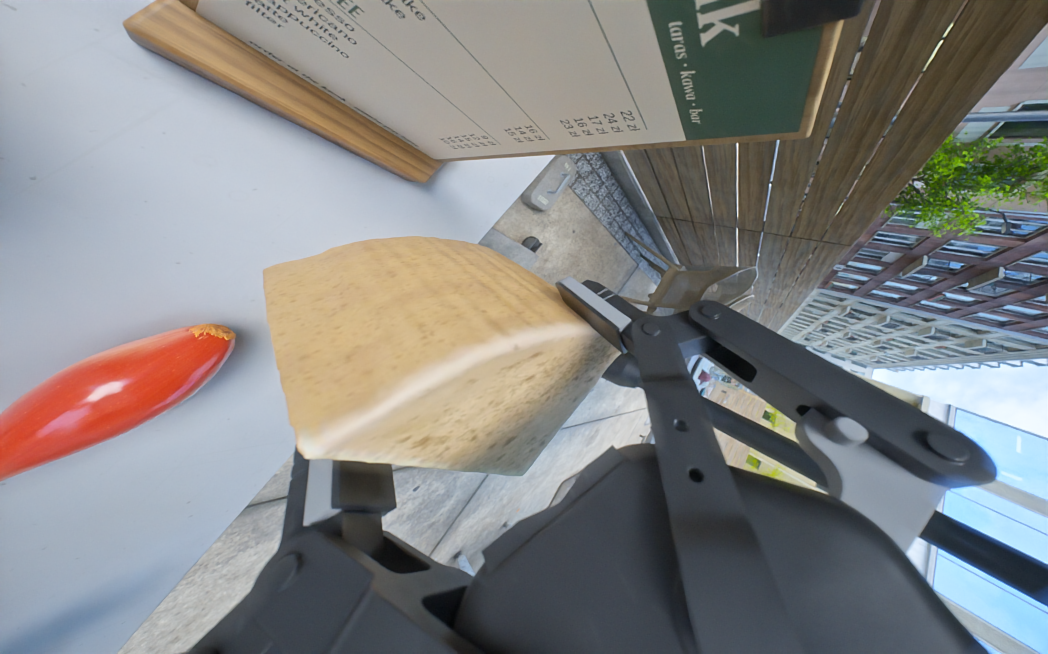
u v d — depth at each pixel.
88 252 0.119
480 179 0.247
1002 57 0.589
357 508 0.066
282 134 0.150
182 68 0.122
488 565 0.051
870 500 0.053
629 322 0.092
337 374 0.073
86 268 0.120
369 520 0.067
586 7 0.066
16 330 0.113
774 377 0.071
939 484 0.052
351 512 0.065
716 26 0.063
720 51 0.068
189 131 0.129
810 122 0.081
